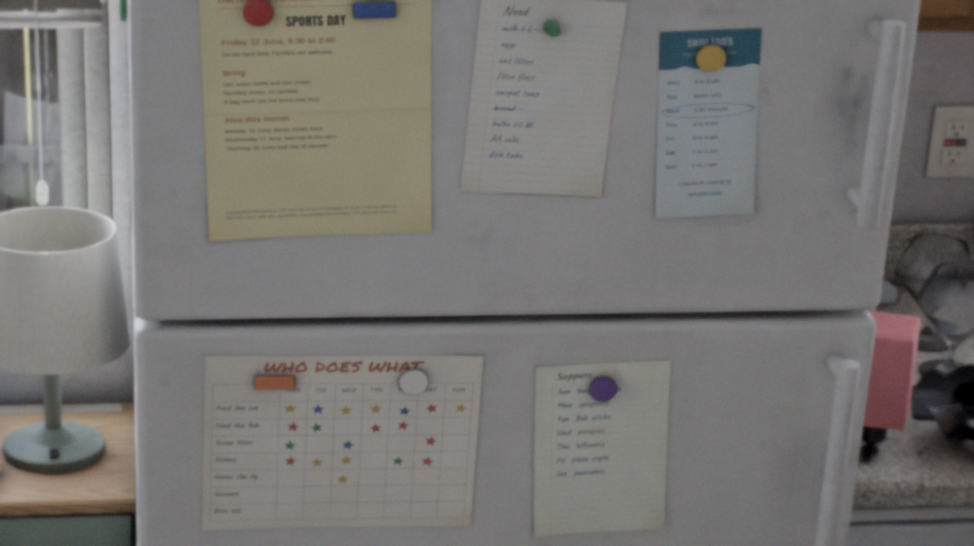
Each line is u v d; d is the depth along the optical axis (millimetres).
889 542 2587
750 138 2191
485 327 2244
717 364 2294
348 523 2313
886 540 2585
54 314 2705
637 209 2208
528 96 2142
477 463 2305
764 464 2352
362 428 2269
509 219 2194
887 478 2550
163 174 2127
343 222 2171
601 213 2205
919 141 3055
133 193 2136
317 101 2116
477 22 2105
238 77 2096
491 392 2272
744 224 2231
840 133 2203
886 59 2113
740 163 2200
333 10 2081
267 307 2200
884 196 2239
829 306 2284
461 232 2193
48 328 2709
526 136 2158
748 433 2333
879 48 2116
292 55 2094
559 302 2240
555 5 2108
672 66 2149
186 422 2241
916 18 2166
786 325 2287
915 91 3023
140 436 2243
